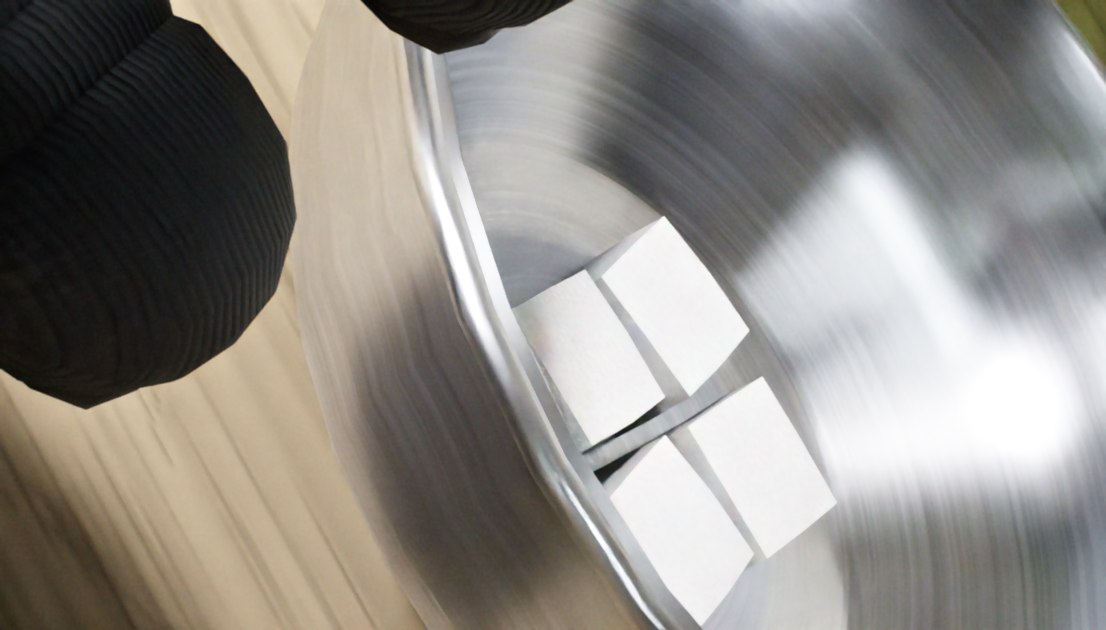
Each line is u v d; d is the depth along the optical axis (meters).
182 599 0.230
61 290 0.091
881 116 0.297
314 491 0.248
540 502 0.199
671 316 0.268
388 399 0.208
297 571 0.242
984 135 0.296
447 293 0.201
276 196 0.095
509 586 0.205
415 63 0.203
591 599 0.200
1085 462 0.291
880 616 0.282
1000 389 0.296
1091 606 0.282
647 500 0.252
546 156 0.281
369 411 0.210
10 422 0.225
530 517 0.200
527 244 0.276
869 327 0.297
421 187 0.199
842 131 0.298
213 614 0.232
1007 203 0.297
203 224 0.092
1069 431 0.293
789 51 0.294
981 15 0.290
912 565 0.287
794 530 0.267
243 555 0.238
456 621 0.211
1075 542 0.287
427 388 0.204
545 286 0.275
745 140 0.294
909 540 0.288
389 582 0.250
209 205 0.092
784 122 0.296
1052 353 0.295
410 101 0.202
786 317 0.296
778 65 0.294
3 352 0.095
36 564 0.221
